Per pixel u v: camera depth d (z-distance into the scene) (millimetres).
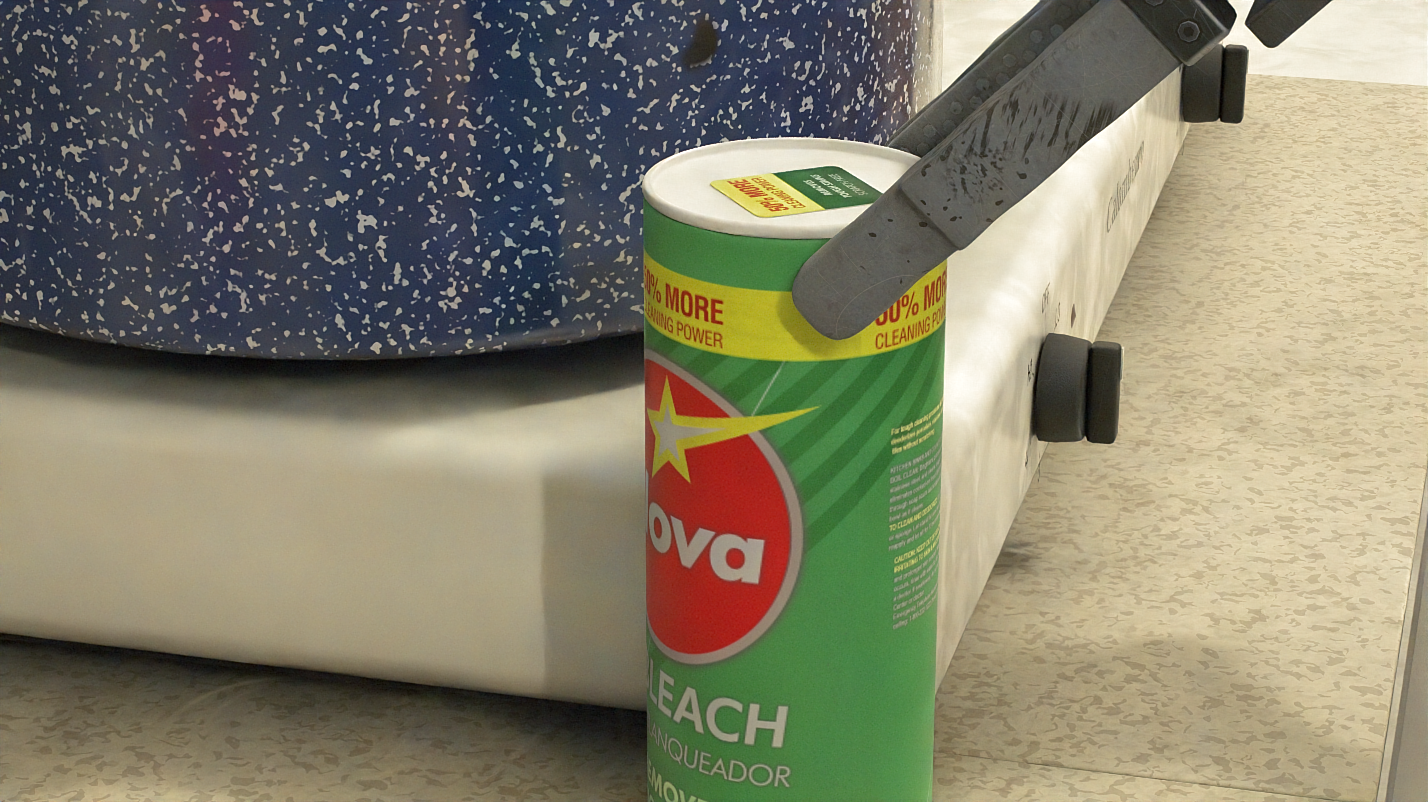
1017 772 822
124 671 877
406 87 792
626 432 812
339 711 854
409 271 809
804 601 692
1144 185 1147
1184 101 1234
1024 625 905
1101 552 953
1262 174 1309
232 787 814
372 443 814
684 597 703
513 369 853
